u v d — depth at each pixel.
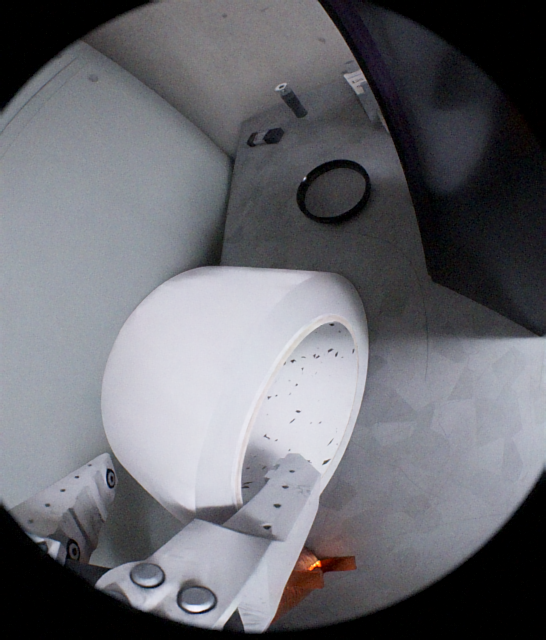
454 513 0.088
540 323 0.081
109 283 0.196
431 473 0.105
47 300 0.152
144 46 0.186
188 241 0.274
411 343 0.133
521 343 0.097
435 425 0.113
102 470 0.080
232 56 0.213
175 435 0.058
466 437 0.101
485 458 0.091
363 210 0.171
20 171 0.131
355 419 0.135
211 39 0.190
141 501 0.176
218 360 0.061
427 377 0.123
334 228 0.180
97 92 0.182
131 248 0.217
